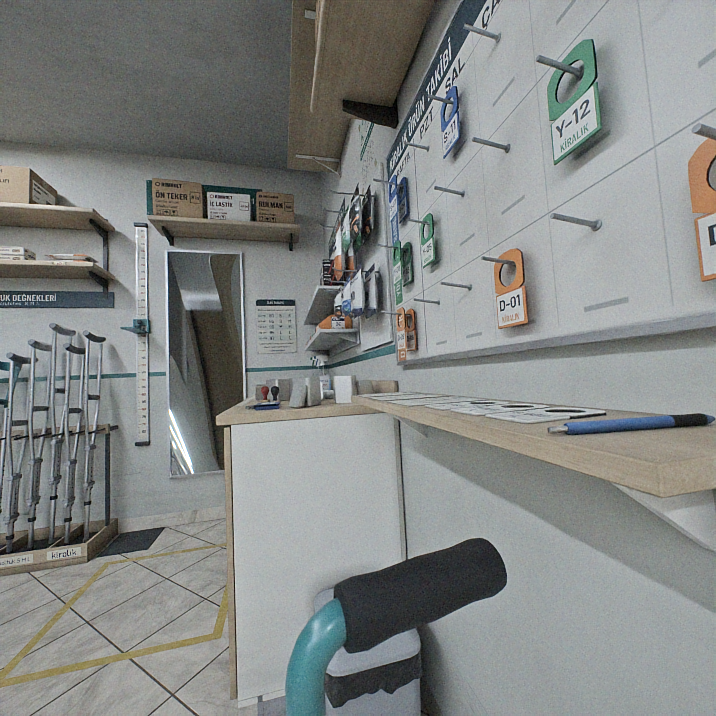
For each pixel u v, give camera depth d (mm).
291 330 2469
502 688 581
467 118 595
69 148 2218
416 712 709
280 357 2443
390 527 1005
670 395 315
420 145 742
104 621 1324
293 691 173
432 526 837
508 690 565
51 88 1782
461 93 611
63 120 1997
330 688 672
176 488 2214
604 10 346
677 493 166
